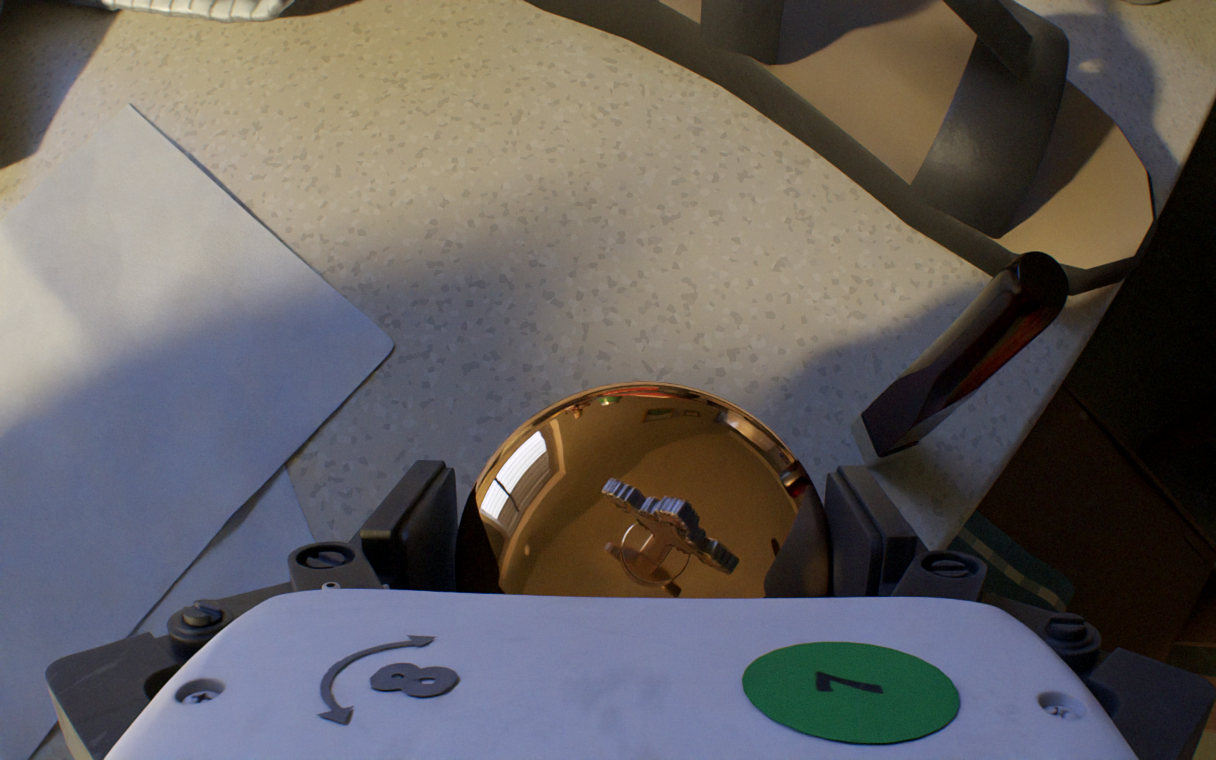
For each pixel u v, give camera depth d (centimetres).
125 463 22.0
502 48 27.8
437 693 7.3
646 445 15.7
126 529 21.3
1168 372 107.0
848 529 14.4
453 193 25.6
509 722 6.8
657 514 11.9
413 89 27.1
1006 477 56.6
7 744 18.8
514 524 15.1
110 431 22.3
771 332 24.2
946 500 22.5
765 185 26.0
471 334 23.9
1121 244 23.3
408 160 26.0
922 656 7.9
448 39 27.9
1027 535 55.4
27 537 21.0
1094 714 6.6
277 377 23.2
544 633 8.7
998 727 6.5
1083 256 23.3
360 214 25.3
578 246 25.0
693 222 25.5
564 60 27.7
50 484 21.7
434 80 27.2
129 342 23.3
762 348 24.0
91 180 25.5
